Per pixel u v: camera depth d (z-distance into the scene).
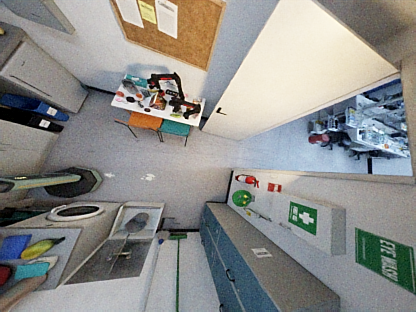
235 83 0.999
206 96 1.692
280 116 1.386
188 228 2.104
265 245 1.062
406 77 0.661
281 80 0.894
